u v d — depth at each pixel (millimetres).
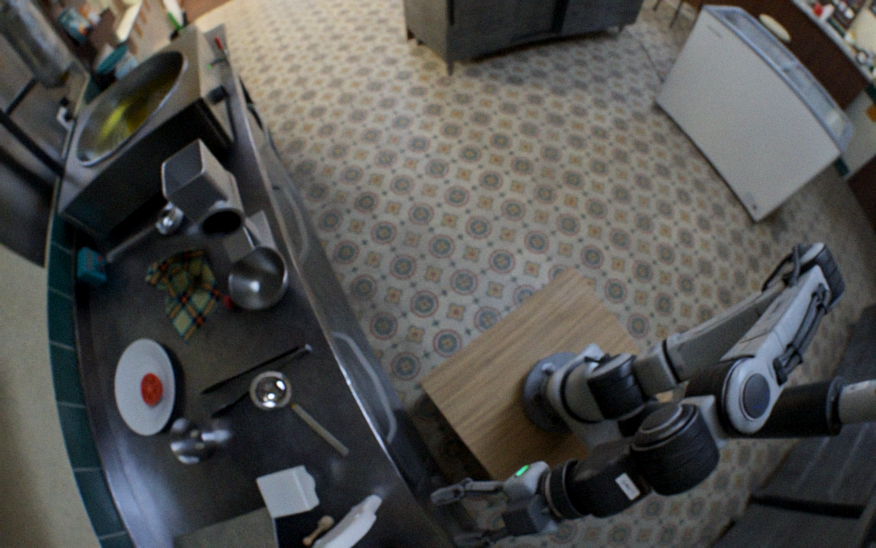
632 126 1936
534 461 661
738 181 1674
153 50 1604
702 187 1788
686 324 1506
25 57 261
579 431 516
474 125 1911
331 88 2055
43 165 529
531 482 220
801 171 1198
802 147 1127
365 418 564
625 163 1829
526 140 1873
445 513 749
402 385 1443
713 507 1169
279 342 609
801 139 1111
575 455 661
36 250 470
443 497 278
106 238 698
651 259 1625
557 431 640
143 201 686
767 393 148
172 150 638
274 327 618
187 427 543
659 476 159
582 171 1803
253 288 638
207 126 652
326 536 372
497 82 2046
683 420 160
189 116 599
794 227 1707
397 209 1725
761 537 785
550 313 769
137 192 652
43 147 478
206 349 601
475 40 1828
